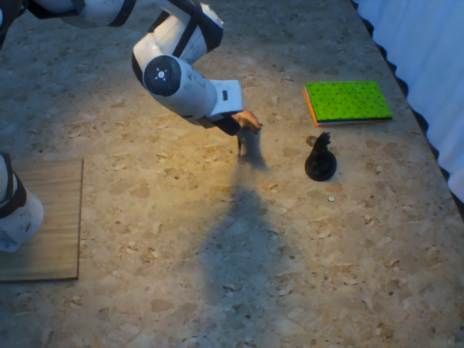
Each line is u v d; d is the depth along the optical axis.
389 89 1.198
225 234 0.944
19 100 1.212
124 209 0.989
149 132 1.124
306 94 1.182
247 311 0.838
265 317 0.828
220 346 0.797
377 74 1.237
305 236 0.933
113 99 1.199
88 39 1.365
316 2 1.464
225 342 0.801
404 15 1.138
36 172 1.037
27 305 0.852
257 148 1.083
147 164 1.063
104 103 1.191
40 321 0.832
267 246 0.923
